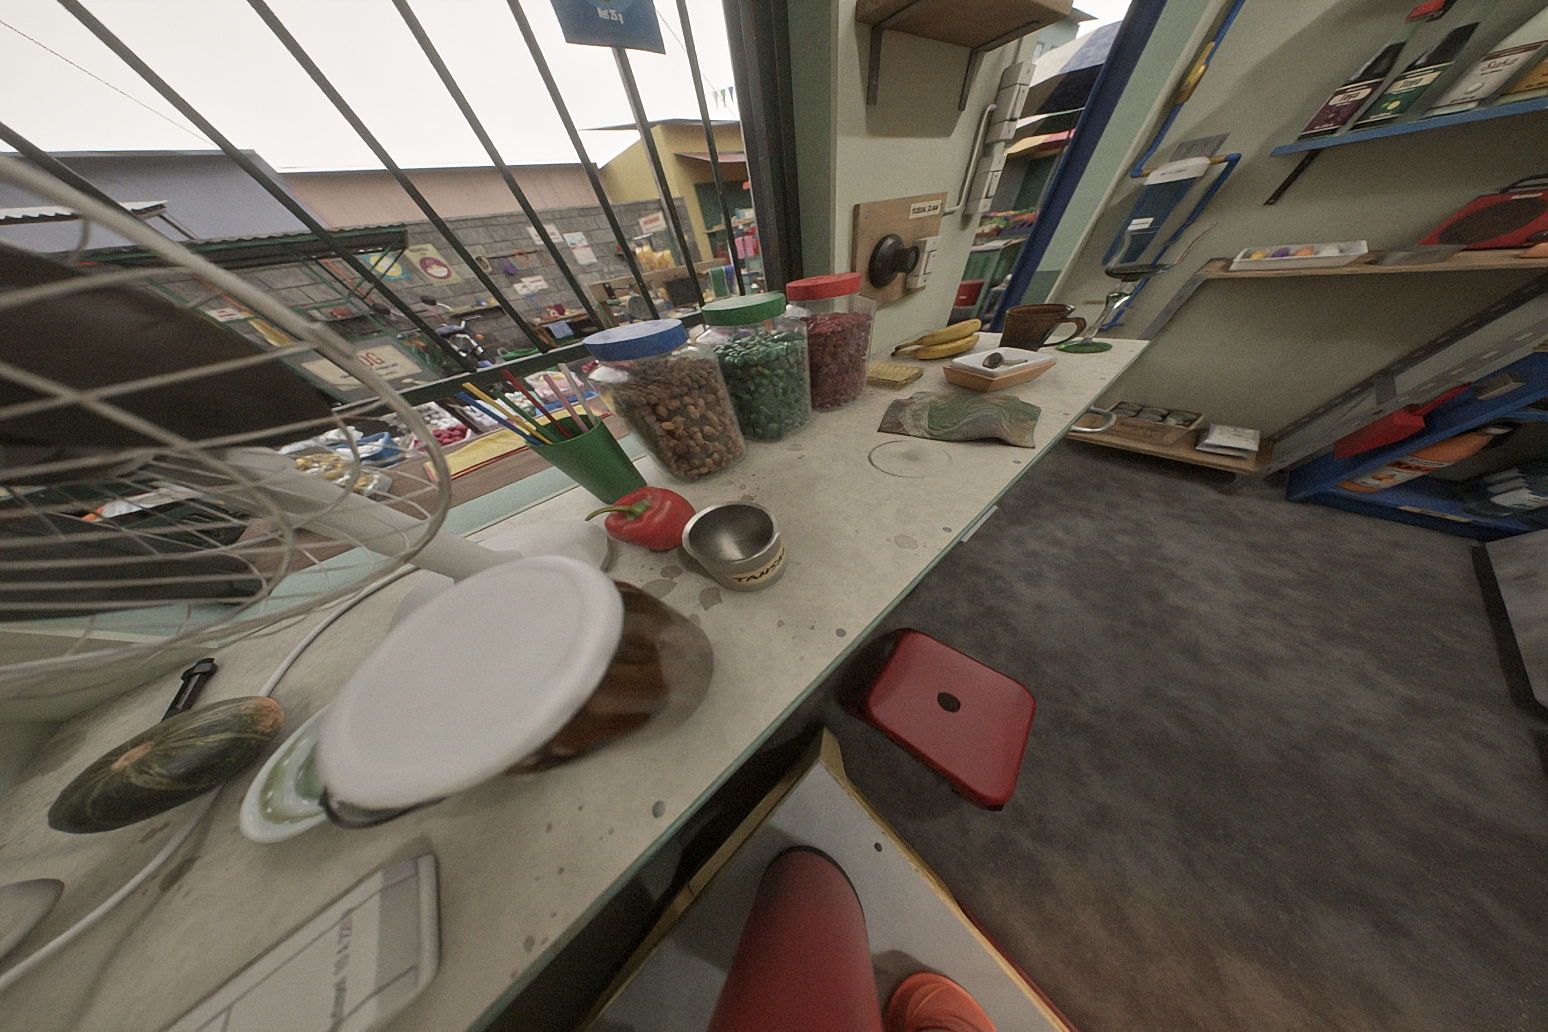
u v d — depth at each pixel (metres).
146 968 0.149
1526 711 0.665
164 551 0.348
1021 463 0.344
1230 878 0.559
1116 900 0.558
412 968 0.131
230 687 0.262
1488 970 0.469
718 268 1.697
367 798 0.076
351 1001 0.119
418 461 0.582
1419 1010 0.455
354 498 0.196
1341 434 0.930
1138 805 0.639
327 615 0.311
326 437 1.714
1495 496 0.890
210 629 0.145
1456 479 1.018
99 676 0.262
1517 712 0.665
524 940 0.140
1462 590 0.851
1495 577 0.864
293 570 0.376
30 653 0.233
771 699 0.200
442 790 0.076
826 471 0.382
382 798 0.075
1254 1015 0.468
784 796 0.263
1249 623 0.860
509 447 0.565
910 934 0.203
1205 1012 0.474
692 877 0.553
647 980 0.203
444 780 0.076
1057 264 1.211
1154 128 0.942
